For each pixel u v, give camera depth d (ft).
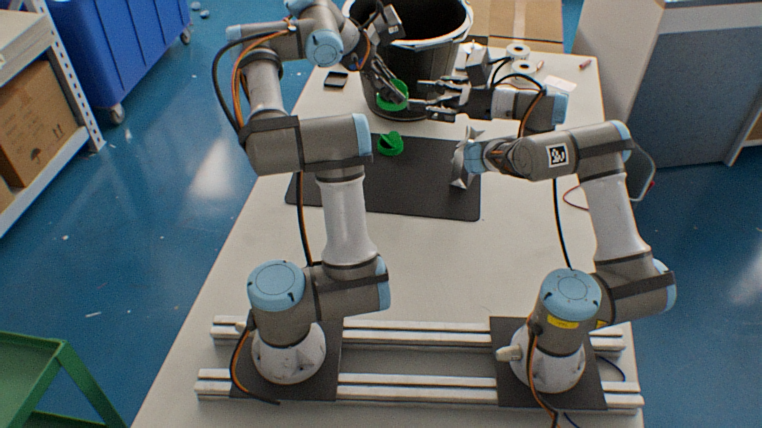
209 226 8.021
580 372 3.246
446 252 4.156
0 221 7.407
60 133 8.362
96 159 9.002
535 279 3.990
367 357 3.557
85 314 6.989
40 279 7.355
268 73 2.933
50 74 8.020
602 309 2.911
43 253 7.658
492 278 3.994
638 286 2.953
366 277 2.951
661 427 6.054
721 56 7.570
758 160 9.099
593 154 3.012
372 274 2.987
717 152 8.856
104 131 9.498
